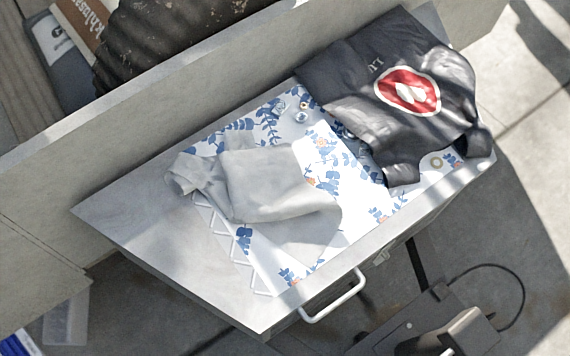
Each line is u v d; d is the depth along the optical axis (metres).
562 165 1.839
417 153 0.908
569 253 1.699
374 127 0.887
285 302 0.822
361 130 0.893
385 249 0.907
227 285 0.832
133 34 0.827
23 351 1.540
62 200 0.907
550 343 1.573
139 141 0.913
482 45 2.059
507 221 1.747
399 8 1.048
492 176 1.816
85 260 1.178
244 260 0.849
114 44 0.859
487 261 1.688
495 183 1.805
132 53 0.835
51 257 1.057
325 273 0.842
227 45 0.840
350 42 1.016
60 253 1.069
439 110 0.952
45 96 1.397
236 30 0.845
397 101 0.922
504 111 1.930
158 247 0.856
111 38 0.864
